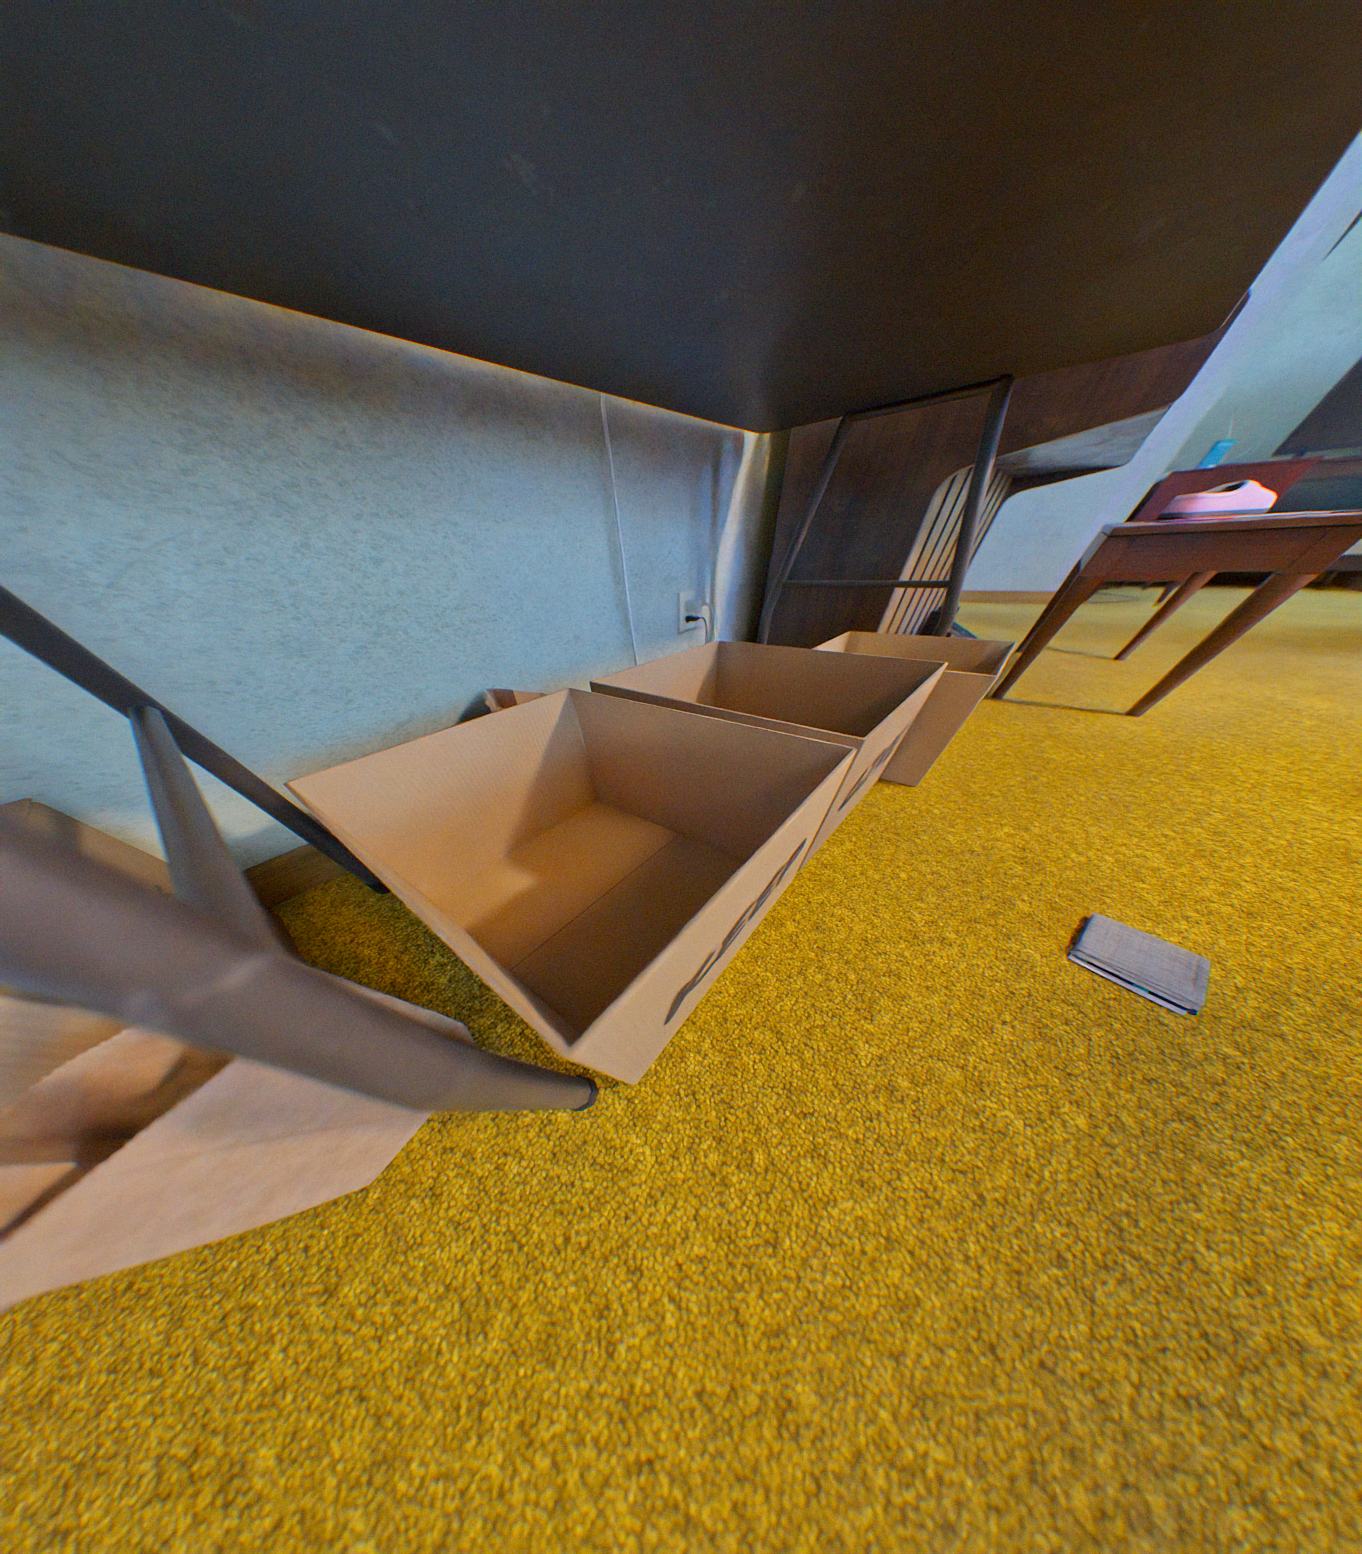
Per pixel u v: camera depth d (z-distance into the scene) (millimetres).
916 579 1014
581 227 248
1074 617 1918
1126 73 181
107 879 69
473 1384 224
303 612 427
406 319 331
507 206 230
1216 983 393
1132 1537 182
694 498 758
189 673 388
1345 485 1957
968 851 572
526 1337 237
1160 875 515
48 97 165
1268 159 231
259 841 508
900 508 775
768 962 439
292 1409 221
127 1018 72
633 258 278
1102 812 632
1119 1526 184
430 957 467
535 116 184
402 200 222
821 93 182
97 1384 231
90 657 260
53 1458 212
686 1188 288
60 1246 138
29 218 219
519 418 483
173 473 325
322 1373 230
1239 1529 182
